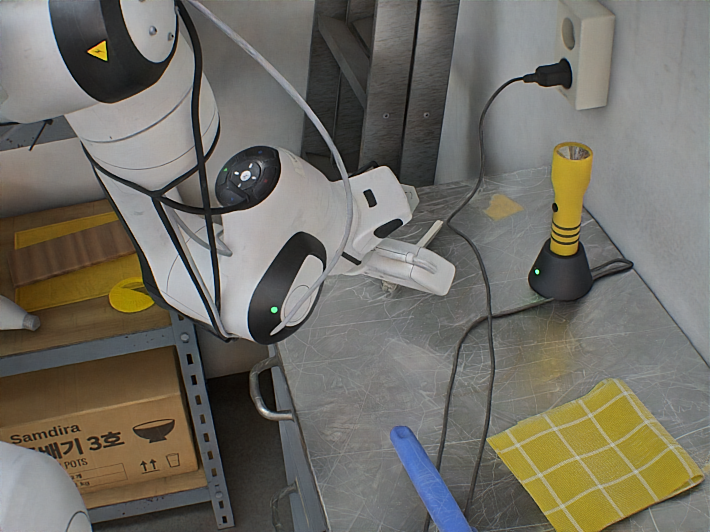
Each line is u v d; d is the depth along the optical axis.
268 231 0.855
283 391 1.236
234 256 0.862
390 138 1.470
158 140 0.693
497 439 0.916
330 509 0.863
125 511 1.818
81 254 1.730
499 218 1.228
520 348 1.027
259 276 0.859
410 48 1.395
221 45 1.802
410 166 1.507
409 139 1.480
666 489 0.849
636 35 1.019
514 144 1.466
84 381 1.767
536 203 1.253
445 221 1.228
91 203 1.899
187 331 1.593
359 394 0.982
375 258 1.005
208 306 0.860
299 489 1.288
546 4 1.241
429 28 1.385
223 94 1.863
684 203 0.988
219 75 1.837
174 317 1.570
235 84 1.857
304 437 0.937
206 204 0.760
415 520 0.848
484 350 1.028
